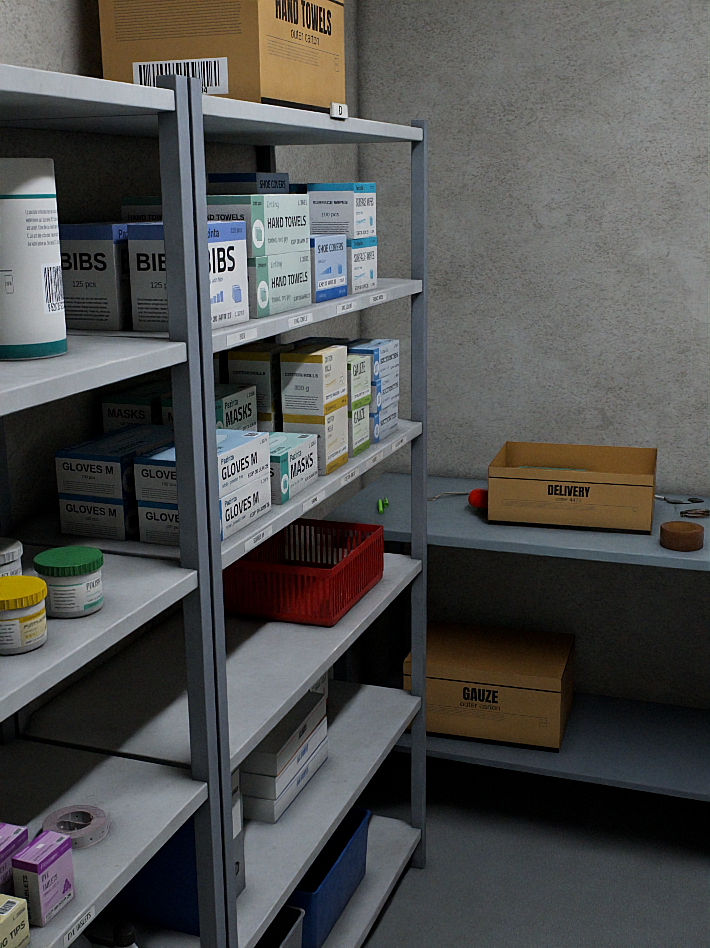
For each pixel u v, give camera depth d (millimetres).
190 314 1612
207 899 1836
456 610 3623
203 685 1741
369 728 2759
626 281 3206
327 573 2372
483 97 3225
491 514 3012
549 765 3058
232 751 1879
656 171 3111
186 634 1730
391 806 3360
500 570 3540
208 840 1807
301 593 2603
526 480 2963
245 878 2163
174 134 1546
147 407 2092
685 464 3267
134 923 2035
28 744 1912
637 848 3130
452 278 3377
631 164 3129
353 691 2963
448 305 3401
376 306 3480
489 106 3225
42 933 1423
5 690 1293
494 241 3309
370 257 2397
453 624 3462
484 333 3383
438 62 3246
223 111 1670
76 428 2103
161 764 1862
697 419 3226
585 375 3307
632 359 3250
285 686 2123
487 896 2927
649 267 3176
